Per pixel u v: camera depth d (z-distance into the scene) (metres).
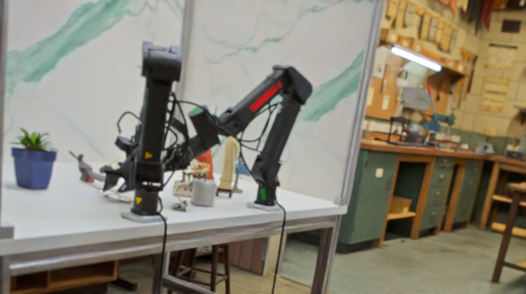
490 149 6.696
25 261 1.199
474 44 7.269
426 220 5.994
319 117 2.236
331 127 2.214
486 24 7.050
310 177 2.300
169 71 1.272
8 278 1.166
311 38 2.201
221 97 2.484
